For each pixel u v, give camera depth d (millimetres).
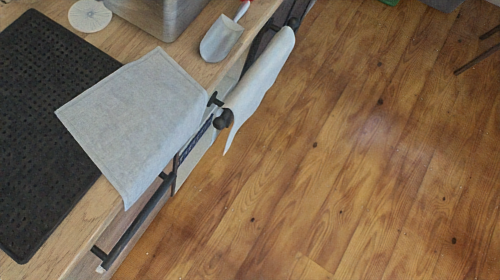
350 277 1445
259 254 1475
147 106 694
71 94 711
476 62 1786
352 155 1677
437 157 1682
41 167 642
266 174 1627
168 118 689
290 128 1731
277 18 1138
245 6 787
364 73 1882
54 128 678
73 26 782
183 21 739
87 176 631
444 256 1488
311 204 1571
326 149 1687
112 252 786
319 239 1507
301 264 1462
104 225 622
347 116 1767
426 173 1646
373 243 1505
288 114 1765
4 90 710
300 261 1467
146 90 710
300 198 1582
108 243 916
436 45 1974
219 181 1607
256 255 1473
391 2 2064
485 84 1869
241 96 791
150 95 705
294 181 1615
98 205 619
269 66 841
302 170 1639
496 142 1723
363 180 1625
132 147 659
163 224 1519
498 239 1524
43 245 588
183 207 1552
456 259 1484
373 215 1556
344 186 1610
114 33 785
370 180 1626
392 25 2030
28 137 669
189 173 1505
